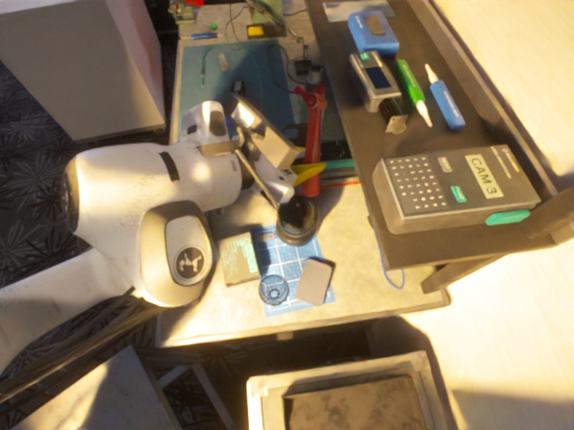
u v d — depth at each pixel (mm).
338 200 848
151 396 730
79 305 324
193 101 1037
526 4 438
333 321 692
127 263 273
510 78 487
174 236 280
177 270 283
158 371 1414
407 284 734
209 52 1171
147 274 273
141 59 1744
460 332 712
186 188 309
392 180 384
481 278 618
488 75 533
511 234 405
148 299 289
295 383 771
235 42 1203
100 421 704
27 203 1858
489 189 378
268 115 1004
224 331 681
